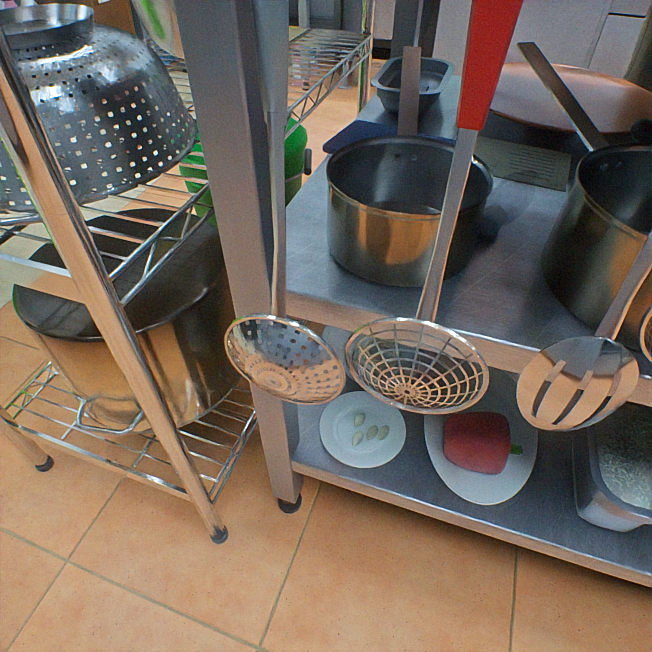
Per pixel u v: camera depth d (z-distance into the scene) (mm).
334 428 641
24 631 635
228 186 319
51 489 787
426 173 442
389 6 1888
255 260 362
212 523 666
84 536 734
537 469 605
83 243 301
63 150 385
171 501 774
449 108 671
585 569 696
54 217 280
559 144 586
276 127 238
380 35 1972
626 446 536
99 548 718
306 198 486
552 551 546
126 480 800
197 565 702
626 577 530
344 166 417
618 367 252
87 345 537
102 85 389
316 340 318
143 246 360
